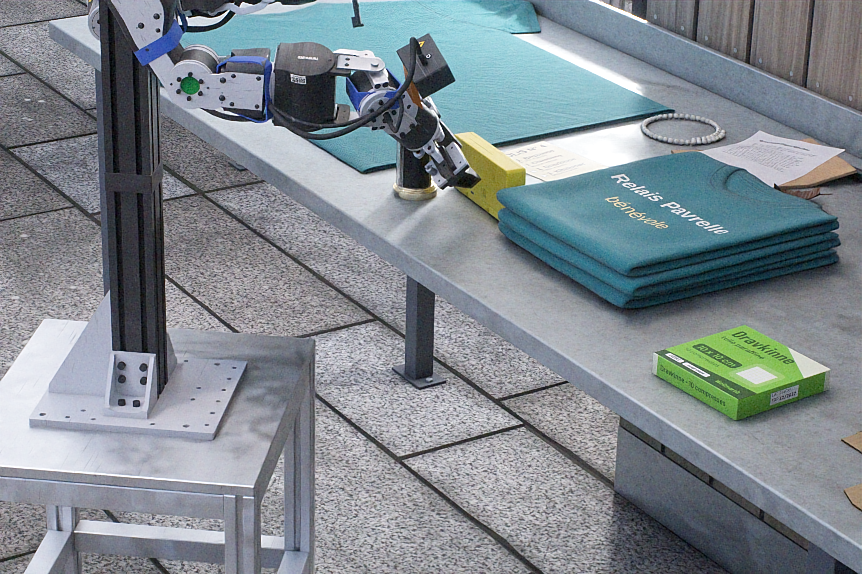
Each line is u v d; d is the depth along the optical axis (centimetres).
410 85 260.8
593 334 244.4
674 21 331.6
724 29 321.8
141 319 288.4
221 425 288.2
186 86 257.5
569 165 293.9
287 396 296.6
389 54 335.9
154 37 255.5
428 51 259.6
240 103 257.6
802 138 306.5
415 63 255.0
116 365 289.9
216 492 274.3
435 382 406.9
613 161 296.0
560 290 255.5
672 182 273.0
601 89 322.9
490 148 277.9
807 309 252.2
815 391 231.7
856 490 212.0
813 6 305.0
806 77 309.2
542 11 358.5
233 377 299.3
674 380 232.6
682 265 251.4
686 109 316.8
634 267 247.1
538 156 296.8
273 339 313.2
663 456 357.3
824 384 232.1
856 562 203.6
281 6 359.9
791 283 259.1
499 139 301.5
